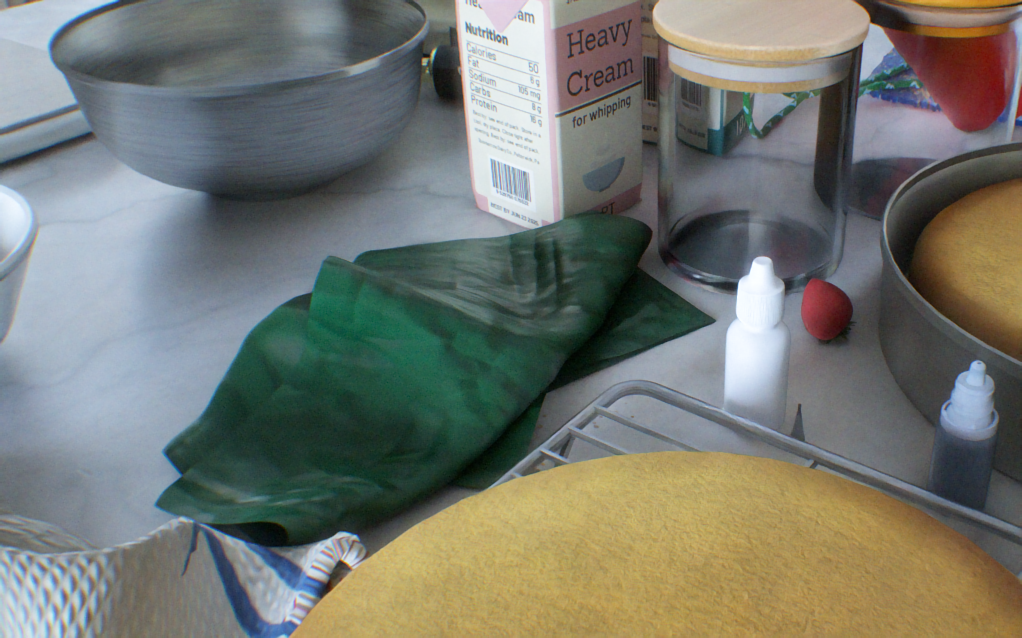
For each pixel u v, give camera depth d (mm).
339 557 334
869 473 401
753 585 292
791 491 328
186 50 672
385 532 396
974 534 404
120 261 555
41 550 337
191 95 525
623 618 281
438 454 412
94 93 542
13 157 639
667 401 440
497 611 283
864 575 298
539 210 581
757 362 428
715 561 300
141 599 307
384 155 672
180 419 448
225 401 431
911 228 547
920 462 438
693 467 337
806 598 289
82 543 349
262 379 439
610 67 565
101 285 535
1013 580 303
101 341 494
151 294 529
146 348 491
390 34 675
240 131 543
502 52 548
